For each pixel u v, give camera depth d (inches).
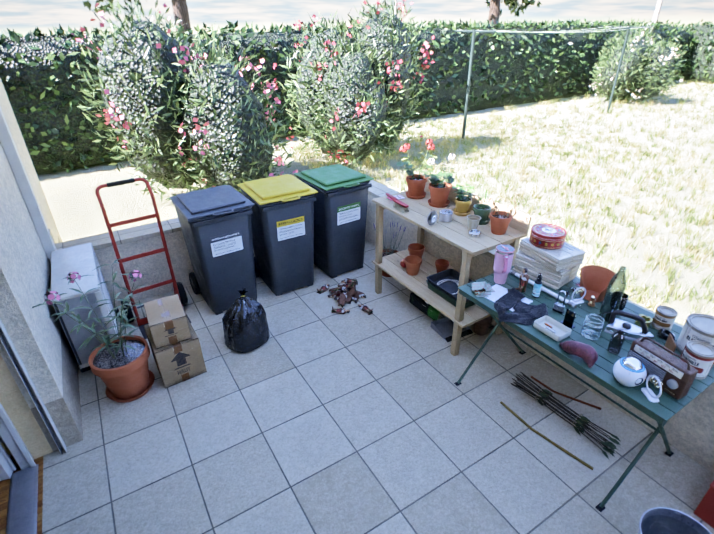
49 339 95.73
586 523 79.66
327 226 146.91
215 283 133.57
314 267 165.82
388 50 255.34
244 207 126.53
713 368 74.42
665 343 79.51
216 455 93.78
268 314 139.37
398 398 107.29
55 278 111.42
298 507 83.36
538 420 100.60
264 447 95.41
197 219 120.81
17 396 86.12
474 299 95.12
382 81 239.82
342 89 244.04
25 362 84.26
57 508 83.72
